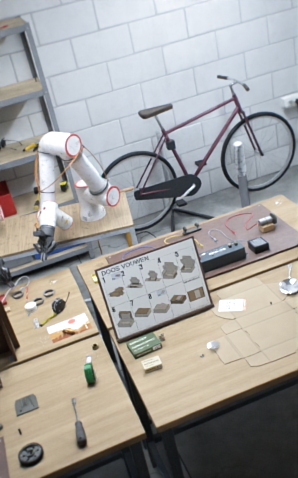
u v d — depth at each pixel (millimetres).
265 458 2830
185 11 4566
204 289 2552
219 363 2267
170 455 2178
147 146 4917
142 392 2213
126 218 3369
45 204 3041
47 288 2957
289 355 2235
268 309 2484
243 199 3994
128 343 2429
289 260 2768
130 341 2438
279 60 4990
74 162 3050
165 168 4929
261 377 2166
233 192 5249
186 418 2087
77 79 4508
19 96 4031
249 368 2215
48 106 4117
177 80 4769
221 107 4993
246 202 4002
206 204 5151
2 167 4190
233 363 2253
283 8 4817
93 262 3089
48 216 3008
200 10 4601
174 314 2532
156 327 2505
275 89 5090
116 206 3527
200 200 5238
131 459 2756
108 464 2971
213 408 2110
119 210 3474
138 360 2368
